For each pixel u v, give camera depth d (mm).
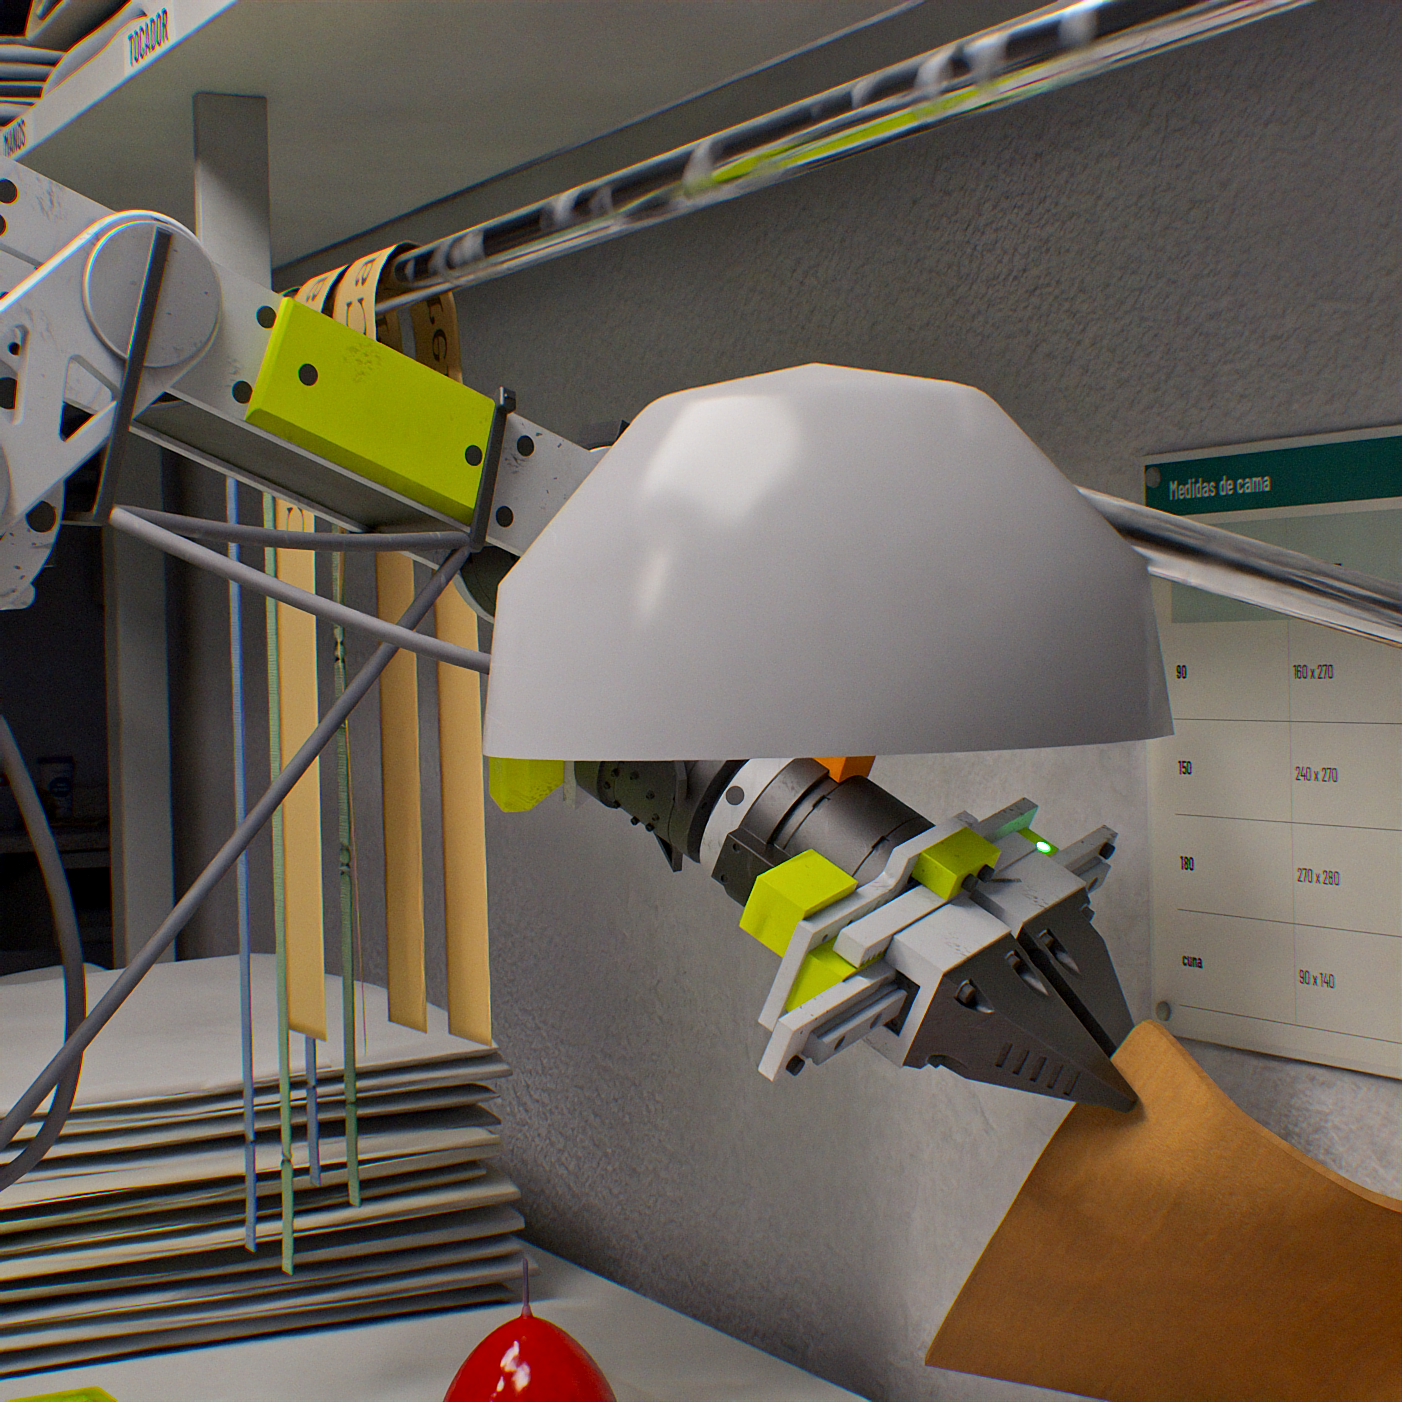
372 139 1315
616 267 1441
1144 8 598
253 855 2023
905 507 443
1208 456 994
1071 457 1076
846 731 431
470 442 844
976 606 438
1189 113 1003
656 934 1421
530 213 898
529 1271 1383
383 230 1583
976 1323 964
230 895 2076
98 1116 1291
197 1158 1314
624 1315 1357
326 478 847
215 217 1200
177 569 2177
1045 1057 856
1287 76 954
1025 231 1100
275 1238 1316
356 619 754
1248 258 976
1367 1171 933
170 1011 1515
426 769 1706
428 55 1133
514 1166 1598
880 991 852
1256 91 969
